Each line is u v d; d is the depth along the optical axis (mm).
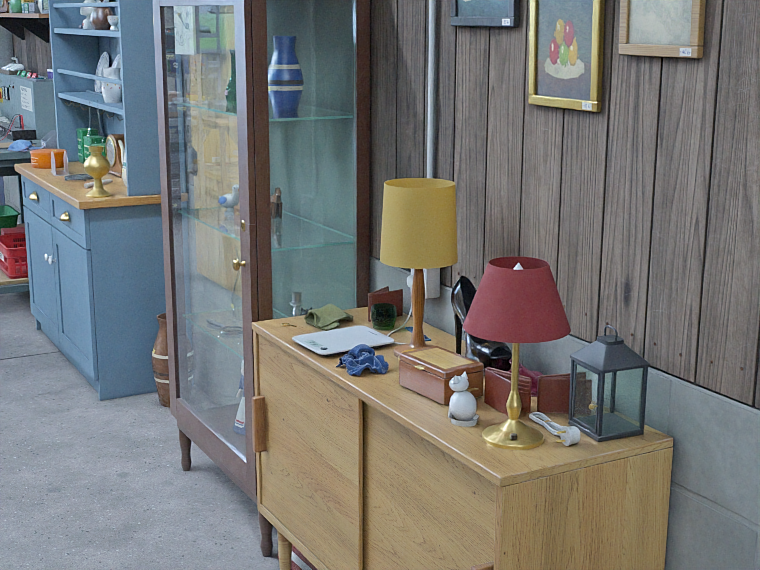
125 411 4620
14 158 5817
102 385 4736
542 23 2453
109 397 4762
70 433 4376
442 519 2312
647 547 2270
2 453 4175
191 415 3772
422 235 2620
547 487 2104
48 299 5397
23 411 4616
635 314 2312
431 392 2440
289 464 2966
